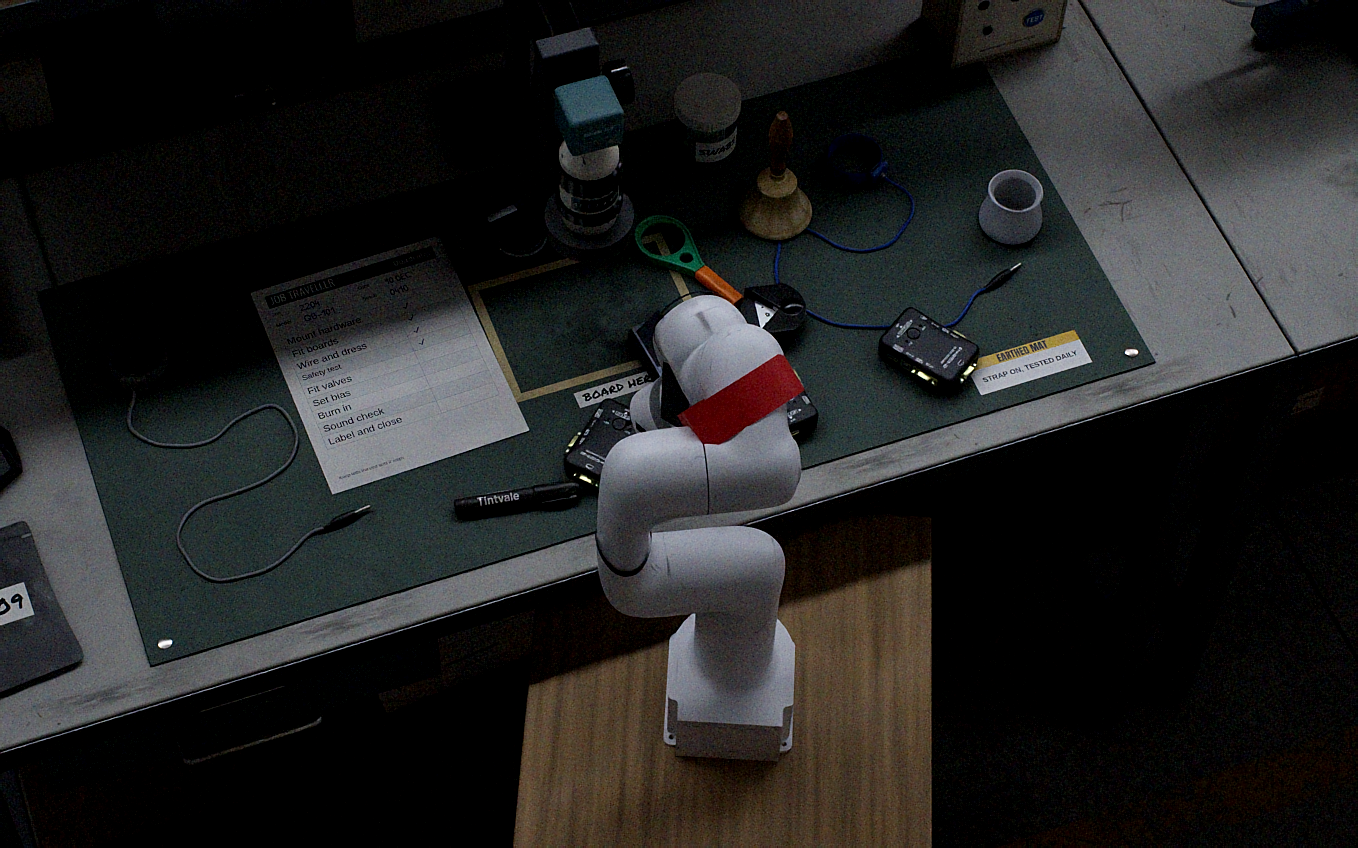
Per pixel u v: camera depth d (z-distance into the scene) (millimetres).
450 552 2784
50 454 2845
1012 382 2919
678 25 3203
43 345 2924
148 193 3044
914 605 2878
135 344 2923
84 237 3007
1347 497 3927
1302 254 3029
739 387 2405
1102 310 2976
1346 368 3685
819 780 2760
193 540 2786
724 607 2596
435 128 3106
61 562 2771
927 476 2867
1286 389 3118
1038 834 3614
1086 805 3641
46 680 2694
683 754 2770
